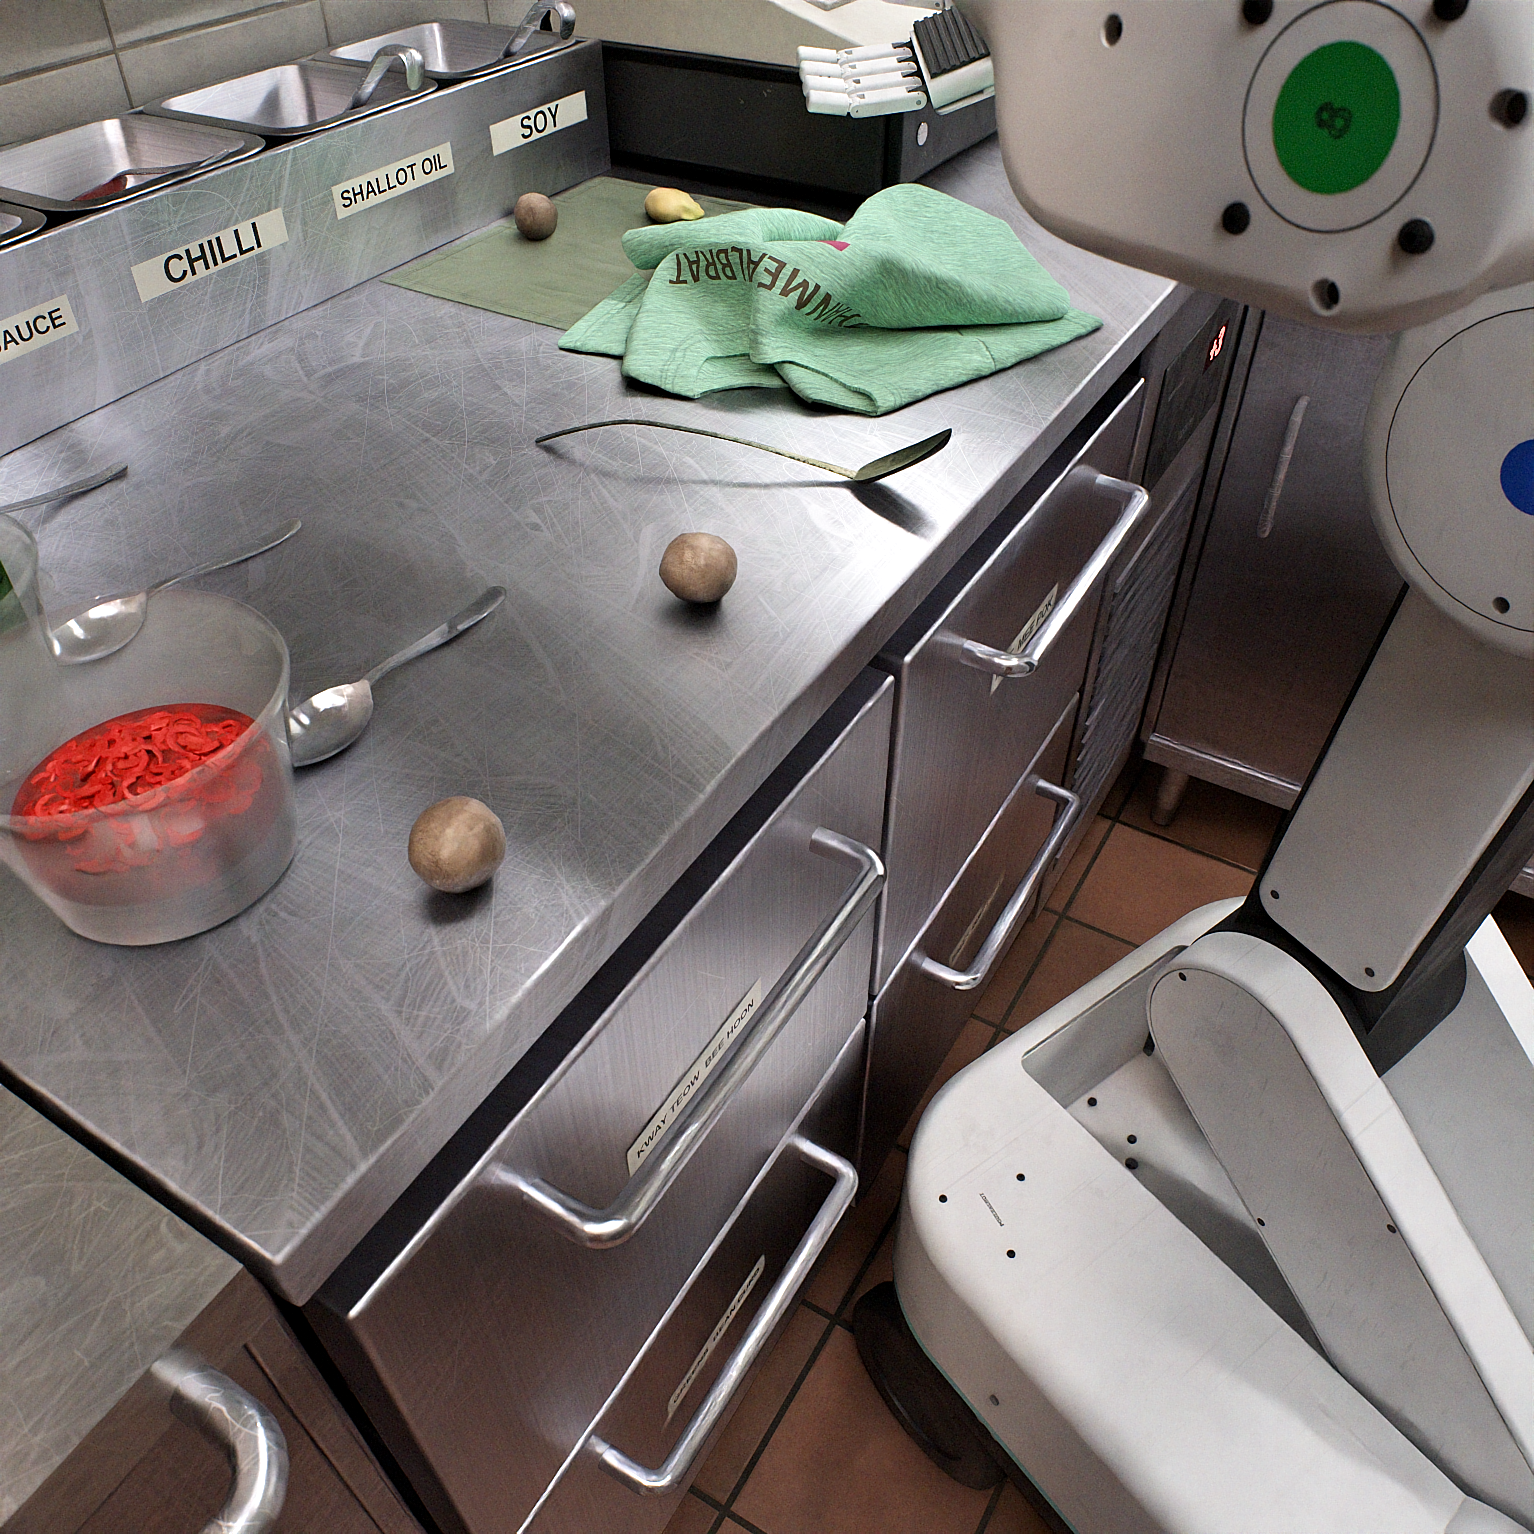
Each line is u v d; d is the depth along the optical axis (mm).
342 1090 393
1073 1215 871
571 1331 593
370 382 768
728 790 510
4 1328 335
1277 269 278
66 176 833
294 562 618
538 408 739
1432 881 632
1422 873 636
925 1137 922
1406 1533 716
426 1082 395
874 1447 1106
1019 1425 850
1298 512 1301
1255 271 282
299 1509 424
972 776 898
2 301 671
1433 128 240
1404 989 699
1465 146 237
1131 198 302
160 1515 354
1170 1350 800
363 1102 390
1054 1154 907
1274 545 1337
